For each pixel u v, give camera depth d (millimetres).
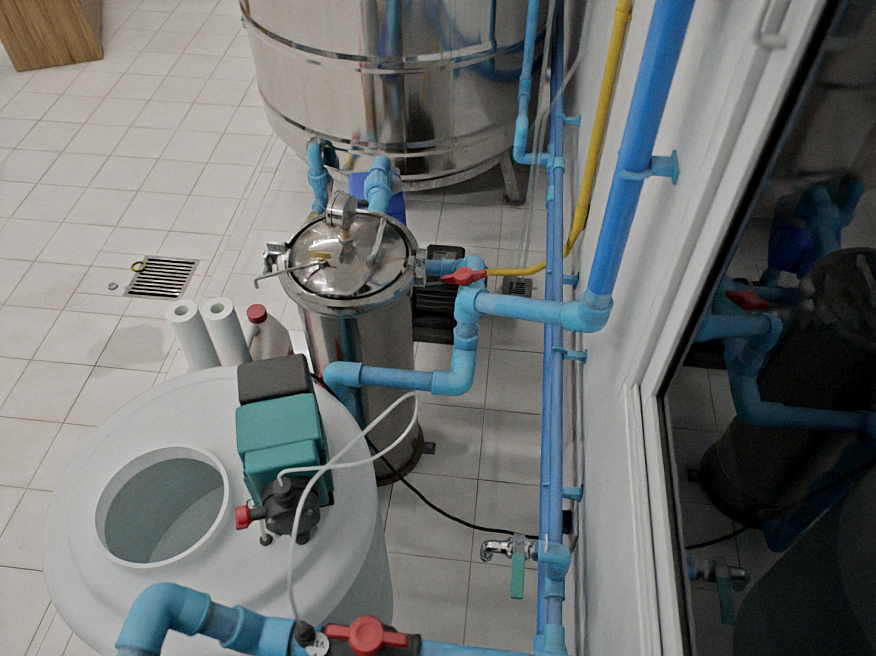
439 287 1814
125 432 1074
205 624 701
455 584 1505
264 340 1641
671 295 714
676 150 733
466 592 1494
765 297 500
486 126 1985
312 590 940
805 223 445
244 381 949
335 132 1950
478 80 1853
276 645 726
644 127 678
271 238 2233
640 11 1030
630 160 711
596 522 1013
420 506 1624
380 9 1647
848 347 378
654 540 707
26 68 3199
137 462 1016
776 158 502
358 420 1452
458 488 1654
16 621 1605
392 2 1634
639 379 829
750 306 527
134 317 2214
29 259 2392
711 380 603
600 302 877
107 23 3511
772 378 475
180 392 1123
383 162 1551
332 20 1689
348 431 1104
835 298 397
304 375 956
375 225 1238
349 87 1822
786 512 435
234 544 956
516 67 1916
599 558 964
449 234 2240
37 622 1603
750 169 538
